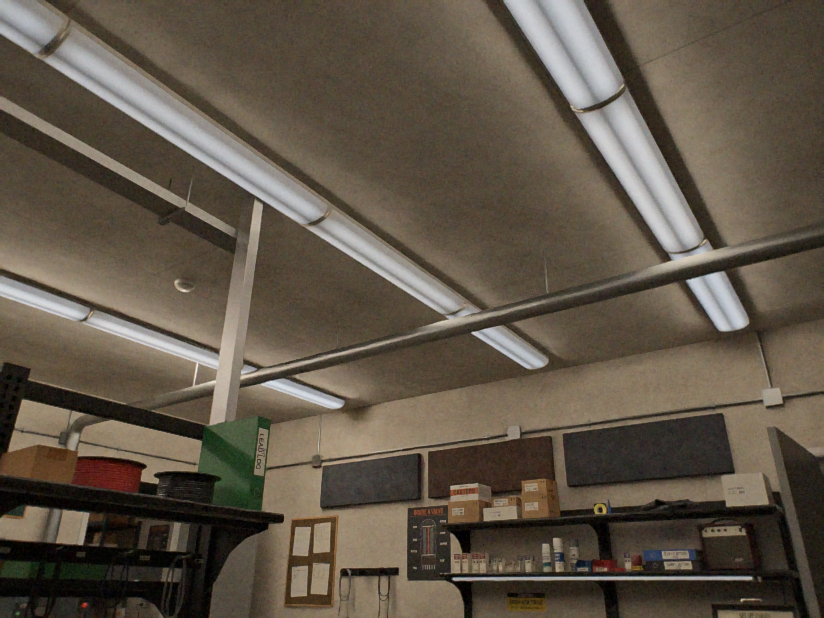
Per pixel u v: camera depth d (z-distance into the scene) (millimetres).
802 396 3907
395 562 5169
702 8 1912
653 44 2037
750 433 4001
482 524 4454
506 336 4179
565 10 1841
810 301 3761
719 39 2016
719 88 2208
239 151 2475
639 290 2875
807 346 3987
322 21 1969
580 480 4465
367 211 2937
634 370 4575
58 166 2657
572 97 2167
